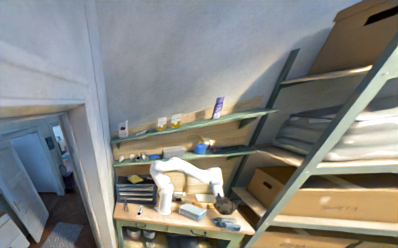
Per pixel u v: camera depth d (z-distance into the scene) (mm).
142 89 1130
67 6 598
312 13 679
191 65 943
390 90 709
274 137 977
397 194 643
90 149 908
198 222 1109
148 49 984
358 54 566
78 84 668
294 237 949
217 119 943
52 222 3009
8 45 305
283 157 805
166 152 1184
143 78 1088
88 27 822
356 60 572
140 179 1430
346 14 589
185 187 1425
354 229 741
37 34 426
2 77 304
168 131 1062
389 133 559
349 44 588
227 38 821
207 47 871
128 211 1462
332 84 766
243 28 780
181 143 1209
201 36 856
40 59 401
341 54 611
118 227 1580
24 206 2351
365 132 592
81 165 1019
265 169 1012
